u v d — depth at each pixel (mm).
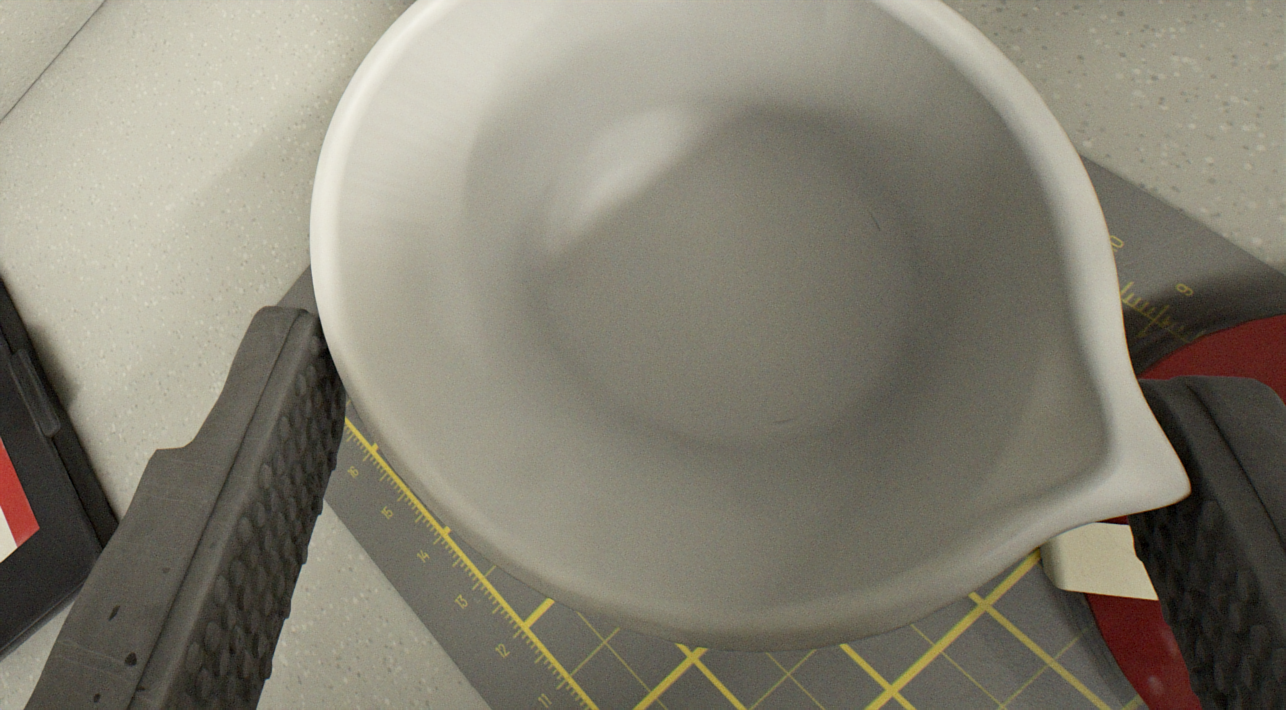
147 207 320
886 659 186
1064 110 193
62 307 330
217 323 294
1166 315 175
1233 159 176
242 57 313
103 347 316
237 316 290
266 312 150
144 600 107
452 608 234
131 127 333
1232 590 83
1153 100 185
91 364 317
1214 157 178
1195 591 90
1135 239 180
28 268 344
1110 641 158
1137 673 155
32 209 350
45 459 298
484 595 230
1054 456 100
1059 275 101
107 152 336
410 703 236
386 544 247
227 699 108
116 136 335
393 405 139
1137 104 186
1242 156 175
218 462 123
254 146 302
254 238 294
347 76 289
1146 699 153
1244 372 157
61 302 331
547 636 221
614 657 212
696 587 117
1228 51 180
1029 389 106
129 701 97
